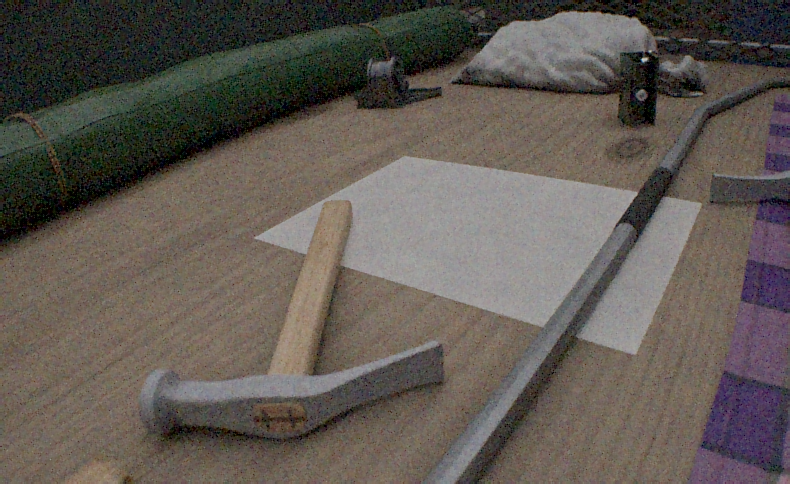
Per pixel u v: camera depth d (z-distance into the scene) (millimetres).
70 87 648
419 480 207
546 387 245
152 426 228
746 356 242
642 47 713
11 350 316
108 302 358
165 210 504
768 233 344
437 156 553
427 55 999
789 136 519
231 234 436
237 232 438
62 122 508
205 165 621
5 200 461
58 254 443
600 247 353
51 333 329
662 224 373
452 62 1088
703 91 717
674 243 347
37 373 292
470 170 506
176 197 534
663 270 320
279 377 230
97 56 667
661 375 241
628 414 223
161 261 406
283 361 249
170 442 237
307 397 224
